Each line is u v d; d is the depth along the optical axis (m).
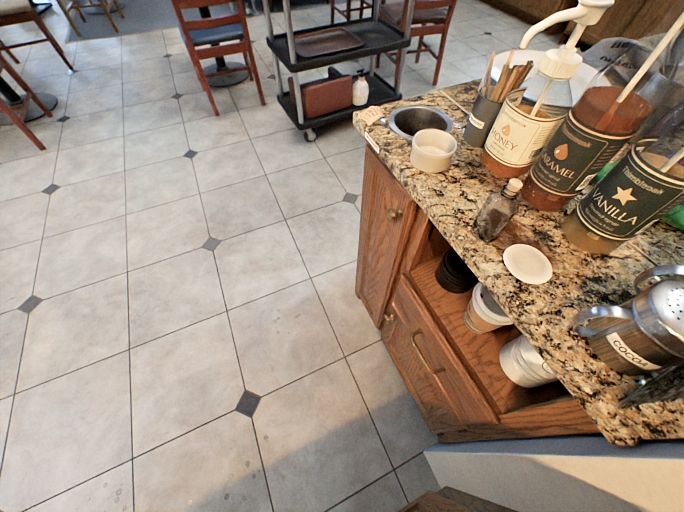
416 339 0.797
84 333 1.248
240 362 1.185
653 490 0.271
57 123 2.135
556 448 0.400
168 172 1.839
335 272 1.431
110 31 3.117
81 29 3.142
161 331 1.255
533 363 0.507
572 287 0.382
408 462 1.001
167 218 1.621
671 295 0.269
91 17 3.345
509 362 0.569
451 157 0.495
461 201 0.470
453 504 0.652
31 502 0.933
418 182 0.495
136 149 1.969
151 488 0.956
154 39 3.007
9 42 2.936
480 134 0.527
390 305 0.946
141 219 1.615
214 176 1.822
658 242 0.426
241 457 1.005
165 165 1.878
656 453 0.264
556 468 0.388
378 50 1.721
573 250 0.416
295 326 1.273
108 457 1.002
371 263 0.918
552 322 0.354
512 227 0.439
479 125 0.517
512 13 3.485
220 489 0.956
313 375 1.159
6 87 2.082
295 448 1.021
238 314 1.302
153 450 1.014
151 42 2.964
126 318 1.287
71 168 1.853
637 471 0.280
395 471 0.986
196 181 1.794
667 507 0.264
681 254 0.414
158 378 1.148
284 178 1.816
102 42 2.954
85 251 1.490
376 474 0.981
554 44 3.019
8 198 1.699
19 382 1.135
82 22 3.256
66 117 2.179
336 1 3.733
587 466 0.336
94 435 1.038
